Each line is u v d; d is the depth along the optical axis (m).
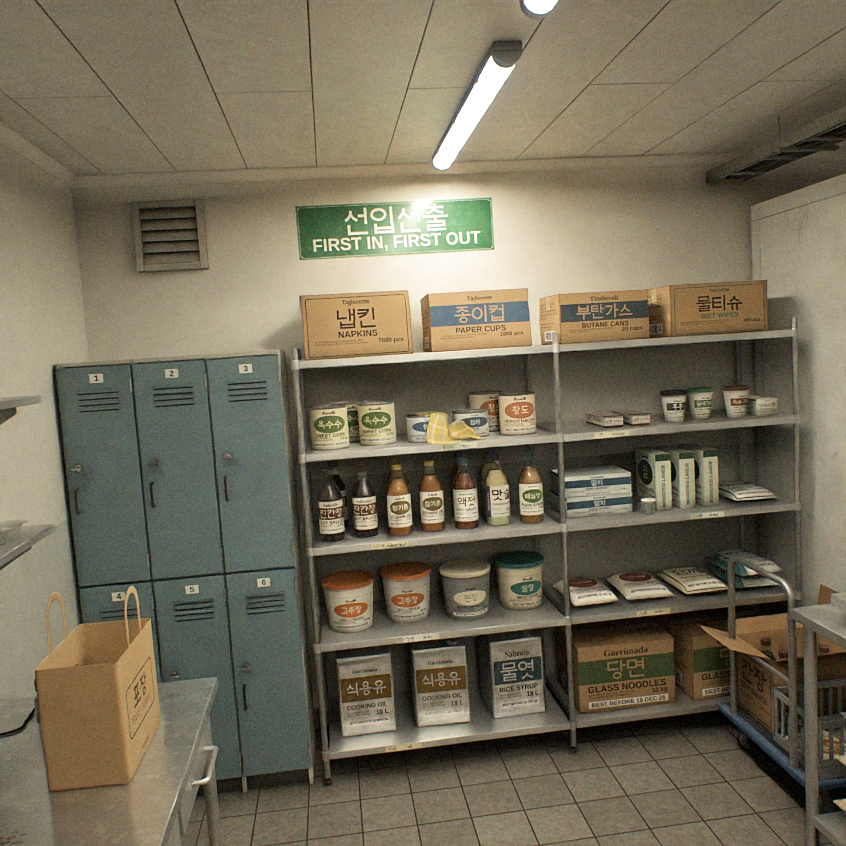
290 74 2.199
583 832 2.677
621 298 3.146
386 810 2.881
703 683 3.296
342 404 3.225
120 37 1.876
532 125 2.881
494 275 3.474
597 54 2.196
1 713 2.034
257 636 2.993
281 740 3.040
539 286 3.504
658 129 3.052
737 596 3.263
